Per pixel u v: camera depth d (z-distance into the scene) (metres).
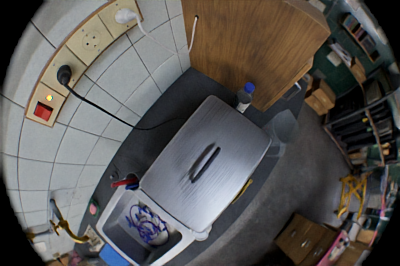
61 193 0.218
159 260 0.354
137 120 0.504
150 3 0.182
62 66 0.098
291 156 1.292
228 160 0.255
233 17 0.222
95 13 0.091
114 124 0.388
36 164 0.103
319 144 1.309
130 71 0.313
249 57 0.317
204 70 0.538
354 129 0.864
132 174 0.408
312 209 1.088
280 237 0.949
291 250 0.653
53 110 0.125
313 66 1.209
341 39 0.510
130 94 0.376
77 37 0.095
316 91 1.206
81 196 0.347
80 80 0.181
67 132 0.206
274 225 1.091
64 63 0.102
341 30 0.415
